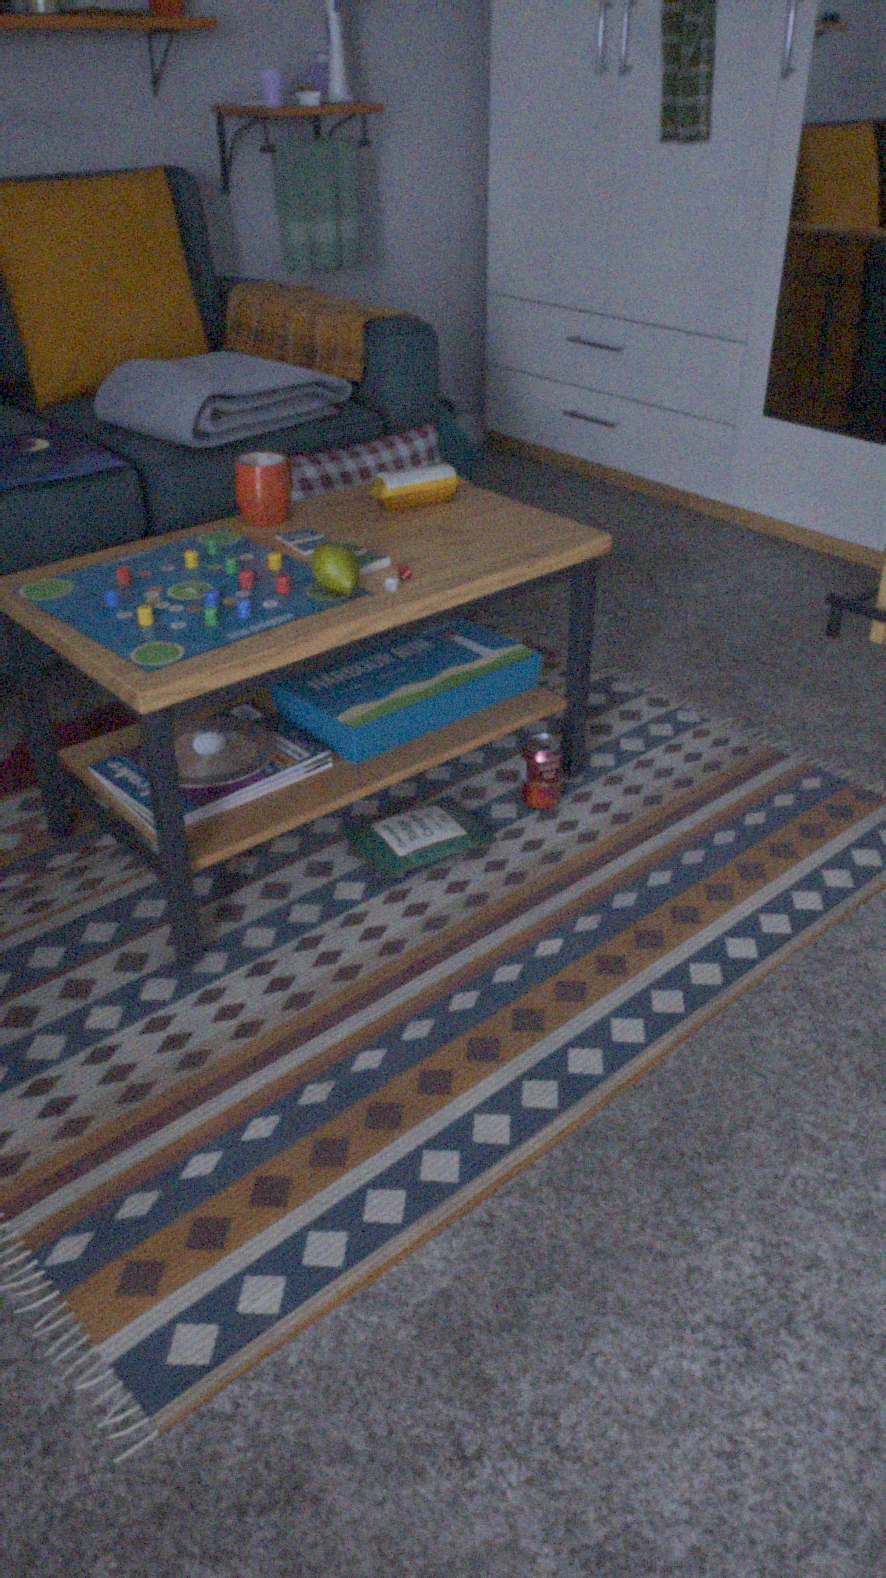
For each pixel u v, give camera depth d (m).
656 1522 1.018
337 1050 1.489
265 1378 1.128
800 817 1.932
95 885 1.781
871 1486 1.042
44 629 1.541
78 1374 1.132
